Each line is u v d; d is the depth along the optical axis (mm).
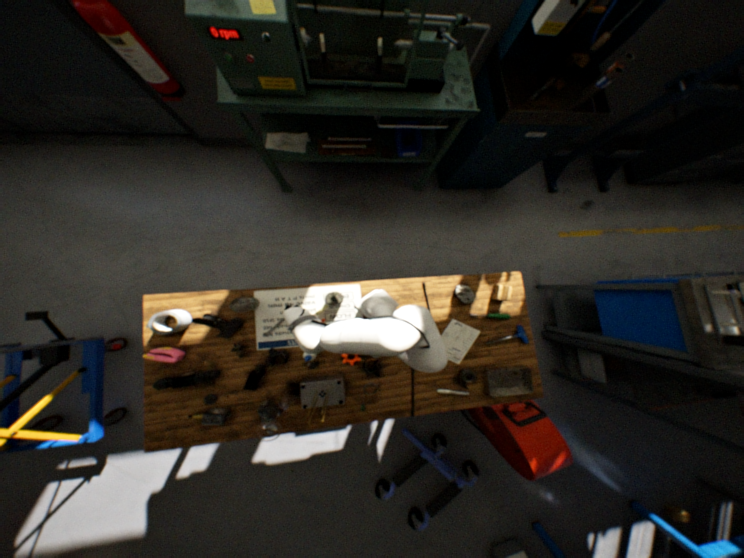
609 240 1998
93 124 1525
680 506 1766
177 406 725
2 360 1389
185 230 1605
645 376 1267
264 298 793
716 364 949
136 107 1414
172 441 711
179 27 942
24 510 1312
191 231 1608
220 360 755
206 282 1577
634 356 1212
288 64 800
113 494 1369
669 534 1509
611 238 2003
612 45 1046
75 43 1049
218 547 1395
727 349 964
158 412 717
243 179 1697
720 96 1165
